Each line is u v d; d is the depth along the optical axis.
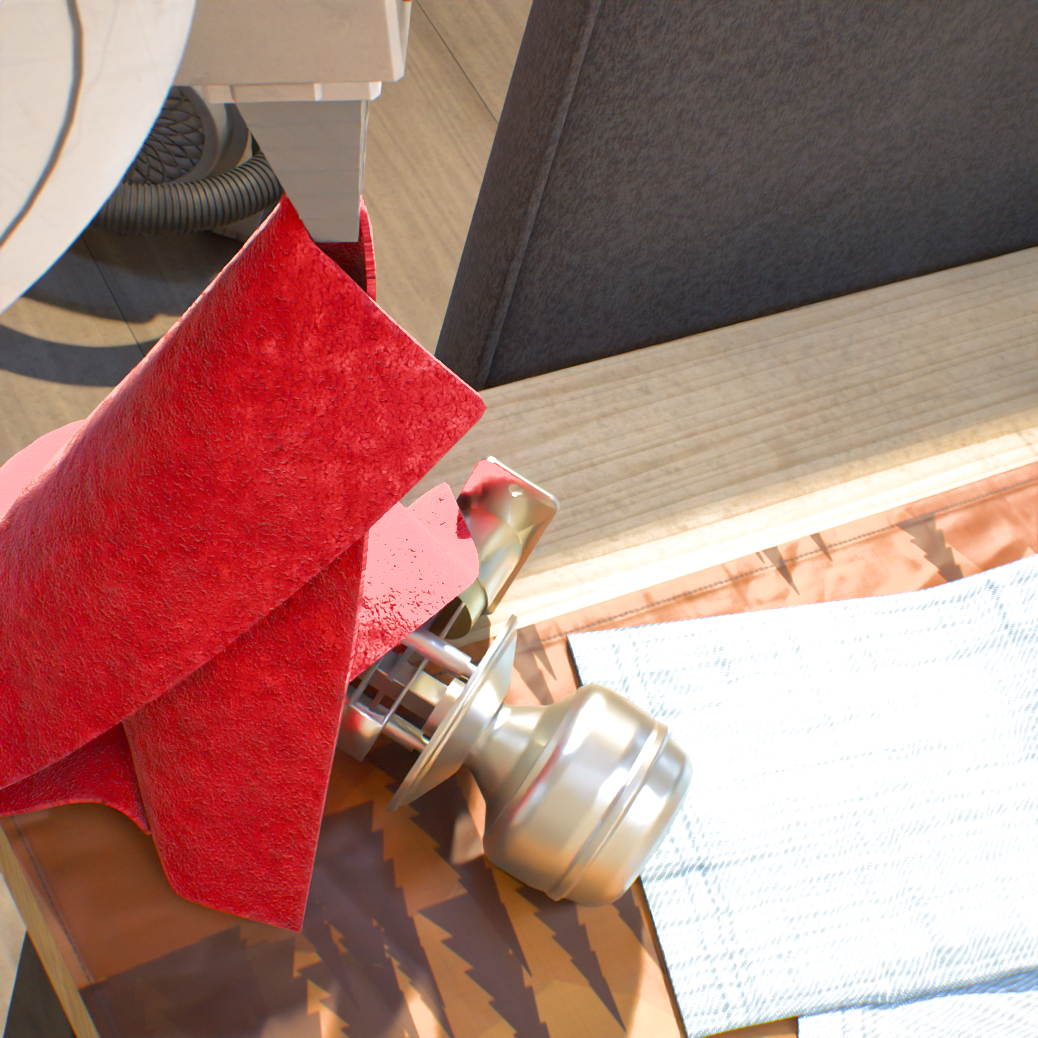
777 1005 0.654
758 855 0.682
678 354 0.789
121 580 0.569
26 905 0.636
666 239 0.842
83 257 1.816
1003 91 0.886
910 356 0.817
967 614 0.750
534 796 0.620
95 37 0.195
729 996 0.653
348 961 0.632
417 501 0.688
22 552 0.591
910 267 0.937
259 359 0.522
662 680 0.708
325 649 0.569
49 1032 0.814
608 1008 0.644
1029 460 0.804
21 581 0.592
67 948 0.613
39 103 0.198
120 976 0.612
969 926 0.682
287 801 0.600
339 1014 0.623
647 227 0.831
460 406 0.533
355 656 0.618
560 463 0.750
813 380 0.799
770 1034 0.652
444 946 0.642
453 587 0.631
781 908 0.673
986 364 0.825
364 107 0.478
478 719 0.629
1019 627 0.745
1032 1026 0.672
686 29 0.762
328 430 0.531
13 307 1.771
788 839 0.687
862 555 0.760
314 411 0.528
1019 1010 0.674
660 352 0.788
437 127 1.995
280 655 0.576
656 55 0.767
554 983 0.645
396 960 0.636
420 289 1.886
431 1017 0.629
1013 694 0.737
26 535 0.590
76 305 1.788
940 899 0.686
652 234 0.835
